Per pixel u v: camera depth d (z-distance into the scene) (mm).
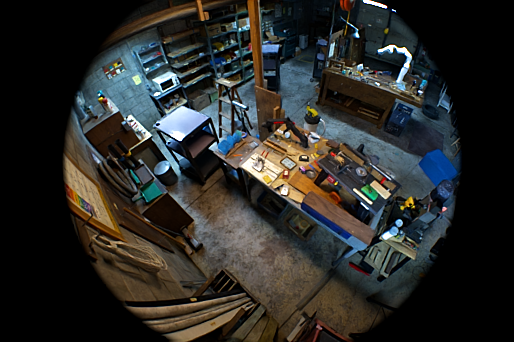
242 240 2361
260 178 1868
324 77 3783
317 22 6486
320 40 4391
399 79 3114
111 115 2001
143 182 2009
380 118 3574
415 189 2647
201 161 3051
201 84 4521
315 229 2268
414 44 4845
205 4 1535
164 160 2970
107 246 603
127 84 3161
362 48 4960
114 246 646
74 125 1609
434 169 2619
